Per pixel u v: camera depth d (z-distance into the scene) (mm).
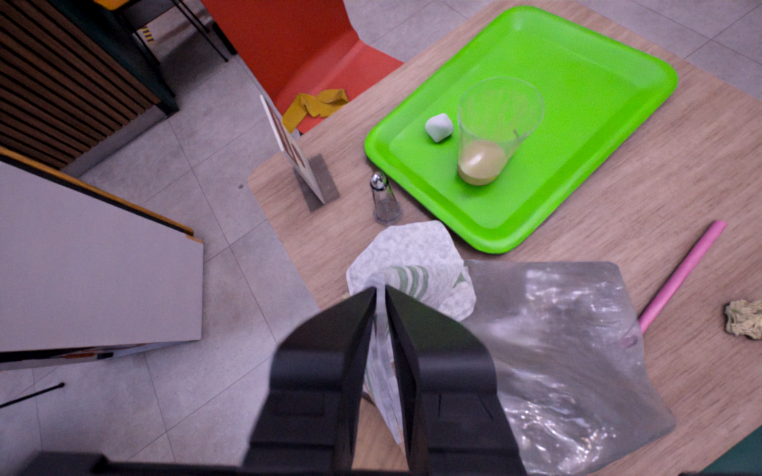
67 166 1644
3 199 707
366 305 107
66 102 1403
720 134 374
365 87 902
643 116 379
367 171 463
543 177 398
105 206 953
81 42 1285
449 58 502
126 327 928
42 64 1258
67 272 803
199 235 1405
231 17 696
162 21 2069
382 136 459
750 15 1195
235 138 1561
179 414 1147
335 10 859
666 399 302
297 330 81
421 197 406
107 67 1393
